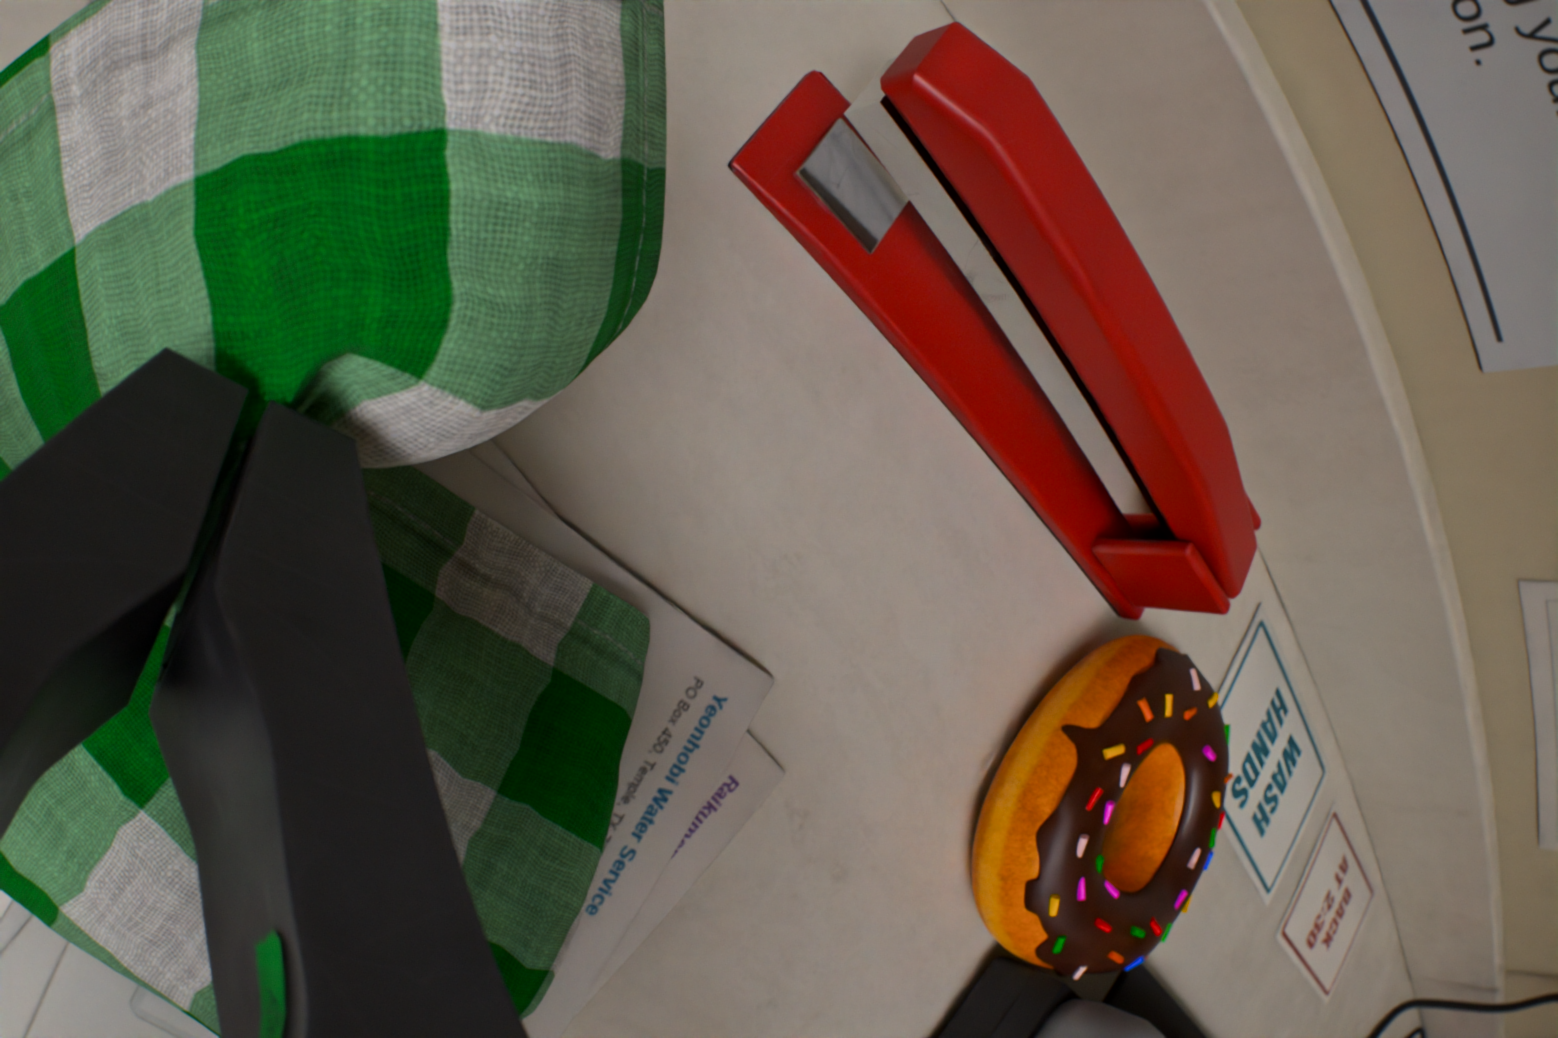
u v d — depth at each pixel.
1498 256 0.206
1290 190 0.228
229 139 0.082
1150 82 0.234
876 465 0.245
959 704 0.260
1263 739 0.352
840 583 0.239
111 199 0.089
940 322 0.246
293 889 0.057
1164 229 0.269
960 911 0.263
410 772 0.069
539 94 0.087
